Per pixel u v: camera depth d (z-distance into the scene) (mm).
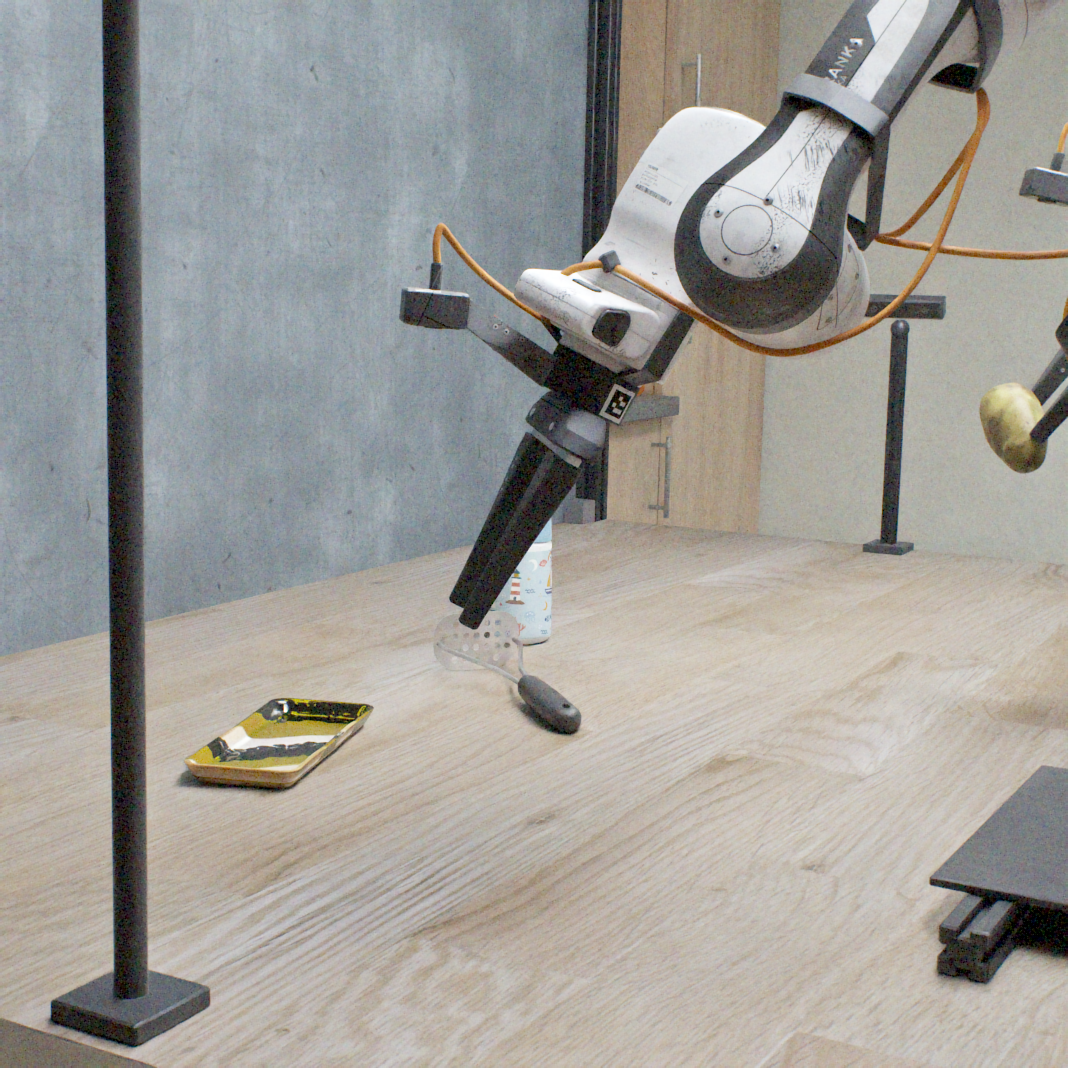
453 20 2372
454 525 2496
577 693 1649
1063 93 3670
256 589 2105
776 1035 912
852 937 1051
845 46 1026
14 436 1737
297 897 1096
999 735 1531
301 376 2145
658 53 3466
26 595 1772
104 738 1455
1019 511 3818
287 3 2054
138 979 910
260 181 2040
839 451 4003
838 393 3988
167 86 1886
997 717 1594
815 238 1004
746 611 2077
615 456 3384
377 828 1236
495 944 1027
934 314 2490
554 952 1017
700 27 3552
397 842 1207
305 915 1066
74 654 1766
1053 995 971
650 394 3562
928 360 3877
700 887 1131
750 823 1267
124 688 885
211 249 1974
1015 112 3723
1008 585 2299
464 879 1136
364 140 2216
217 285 1989
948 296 3839
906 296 1088
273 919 1058
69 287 1785
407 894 1106
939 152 3811
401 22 2264
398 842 1207
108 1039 889
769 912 1089
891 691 1686
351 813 1269
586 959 1007
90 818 1244
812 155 1013
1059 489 3770
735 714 1583
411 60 2292
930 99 3807
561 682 1693
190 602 1999
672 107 3469
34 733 1465
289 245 2100
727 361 3841
